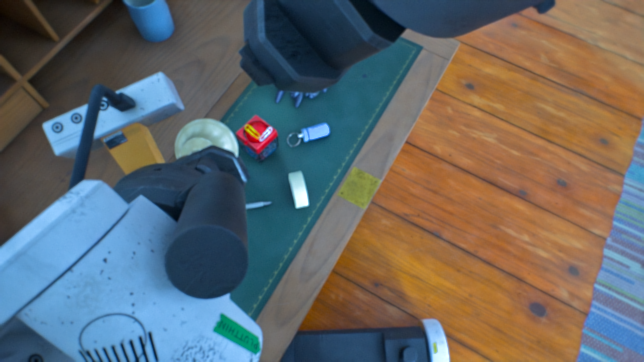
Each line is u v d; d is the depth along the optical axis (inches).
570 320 53.72
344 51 7.44
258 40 7.66
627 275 56.03
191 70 31.41
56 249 6.60
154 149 12.56
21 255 6.42
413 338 44.58
